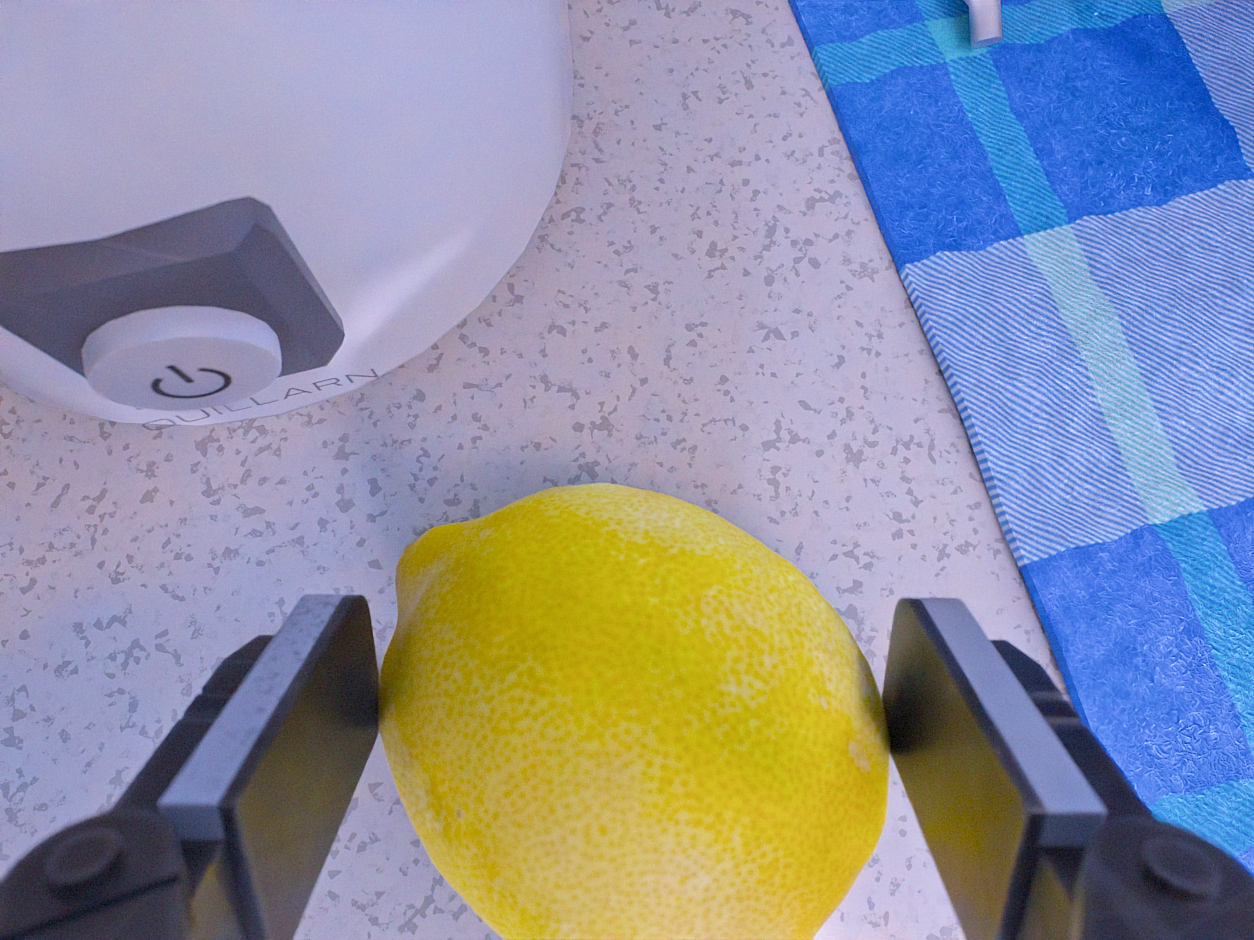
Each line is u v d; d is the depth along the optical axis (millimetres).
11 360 115
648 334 160
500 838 87
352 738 101
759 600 95
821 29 176
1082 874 65
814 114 174
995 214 166
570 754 84
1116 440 155
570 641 88
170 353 97
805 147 172
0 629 141
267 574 145
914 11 179
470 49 101
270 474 150
